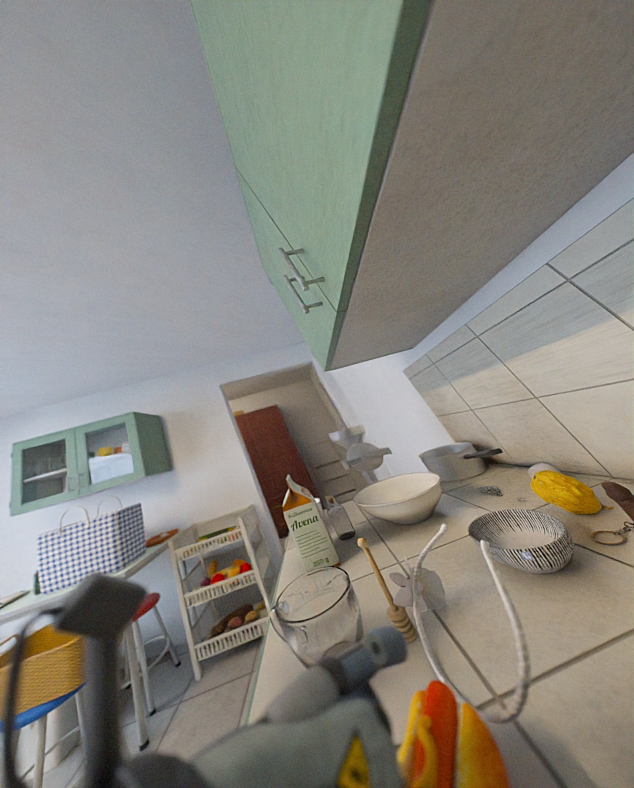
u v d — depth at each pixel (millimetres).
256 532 1669
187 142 706
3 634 1442
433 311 528
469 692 177
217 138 717
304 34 186
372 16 133
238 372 2206
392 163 191
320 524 420
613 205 284
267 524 1689
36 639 1007
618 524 299
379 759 93
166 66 567
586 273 325
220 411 2045
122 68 552
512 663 187
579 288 339
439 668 197
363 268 309
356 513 611
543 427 485
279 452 2976
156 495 1767
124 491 1778
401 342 688
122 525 1250
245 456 1909
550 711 155
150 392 2119
